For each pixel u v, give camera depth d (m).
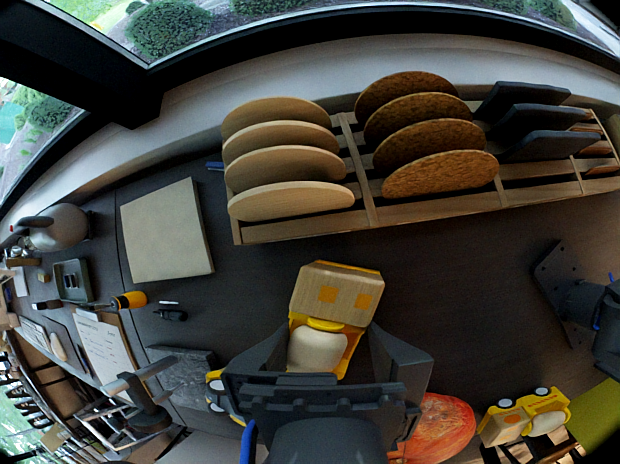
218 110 0.250
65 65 0.113
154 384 0.309
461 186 0.177
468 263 0.212
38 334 0.465
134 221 0.312
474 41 0.170
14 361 0.793
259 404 0.084
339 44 0.218
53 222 0.273
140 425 0.143
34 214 0.400
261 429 0.084
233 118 0.182
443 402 0.157
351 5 0.163
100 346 0.347
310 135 0.174
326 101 0.224
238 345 0.270
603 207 0.154
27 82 0.099
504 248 0.202
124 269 0.330
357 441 0.061
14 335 1.141
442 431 0.119
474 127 0.131
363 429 0.071
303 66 0.227
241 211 0.190
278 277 0.263
